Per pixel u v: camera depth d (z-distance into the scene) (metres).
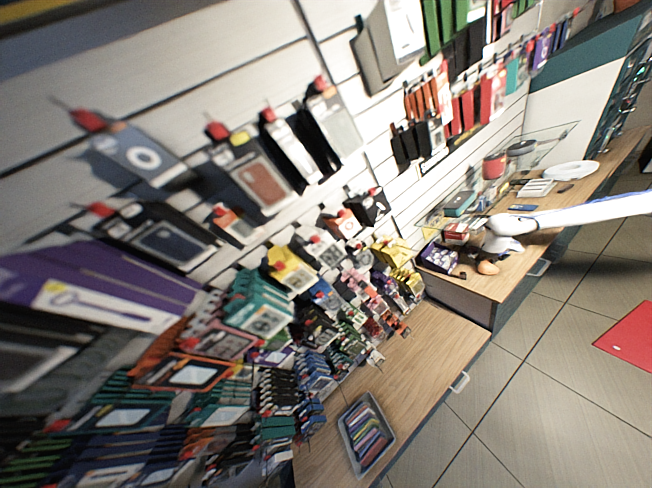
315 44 0.352
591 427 0.665
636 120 1.313
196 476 0.681
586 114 0.774
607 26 0.662
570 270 1.081
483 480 0.693
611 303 0.887
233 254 0.421
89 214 0.283
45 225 0.265
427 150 0.458
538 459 0.669
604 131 0.863
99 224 0.239
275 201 0.300
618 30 0.601
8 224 0.249
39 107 0.228
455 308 0.953
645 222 1.077
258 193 0.282
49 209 0.262
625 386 0.695
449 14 0.375
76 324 0.243
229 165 0.251
